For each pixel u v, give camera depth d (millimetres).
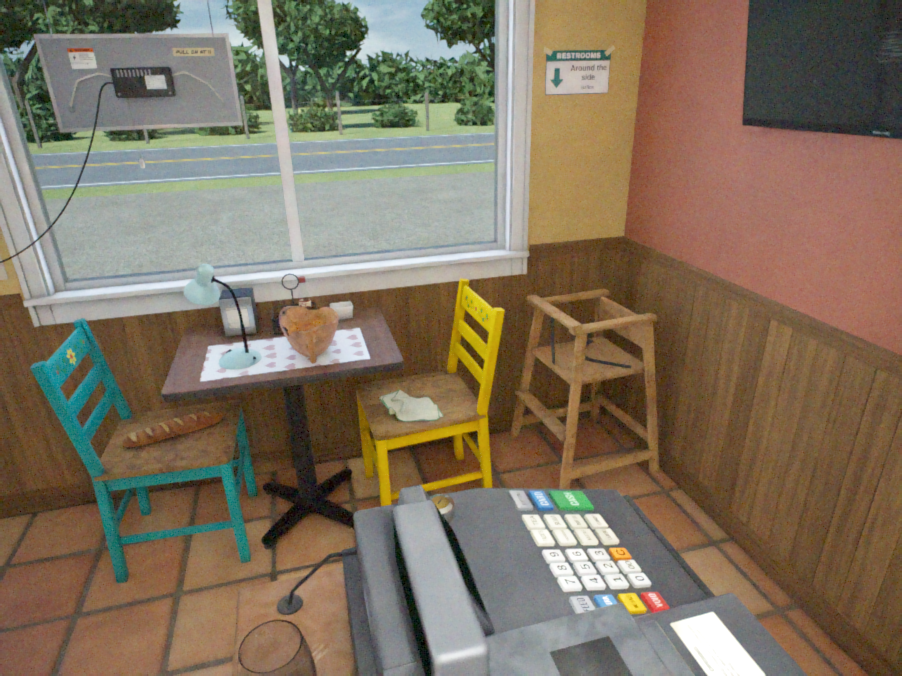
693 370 2321
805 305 1766
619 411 2739
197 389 1818
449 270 2519
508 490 792
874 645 1679
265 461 2649
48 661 1812
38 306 2150
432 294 2552
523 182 2453
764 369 1955
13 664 1805
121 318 2253
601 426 2965
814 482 1814
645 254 2533
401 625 587
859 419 1635
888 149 1463
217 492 2547
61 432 2360
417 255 2517
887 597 1622
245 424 2557
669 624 595
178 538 2293
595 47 2329
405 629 583
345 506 2444
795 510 1903
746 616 601
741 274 2006
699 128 2115
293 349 2072
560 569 657
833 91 1518
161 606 1994
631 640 547
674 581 686
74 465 2427
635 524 778
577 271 2696
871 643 1688
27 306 2114
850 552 1720
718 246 2098
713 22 1982
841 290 1642
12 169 1979
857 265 1585
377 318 2330
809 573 1880
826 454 1758
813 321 1738
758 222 1903
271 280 2305
